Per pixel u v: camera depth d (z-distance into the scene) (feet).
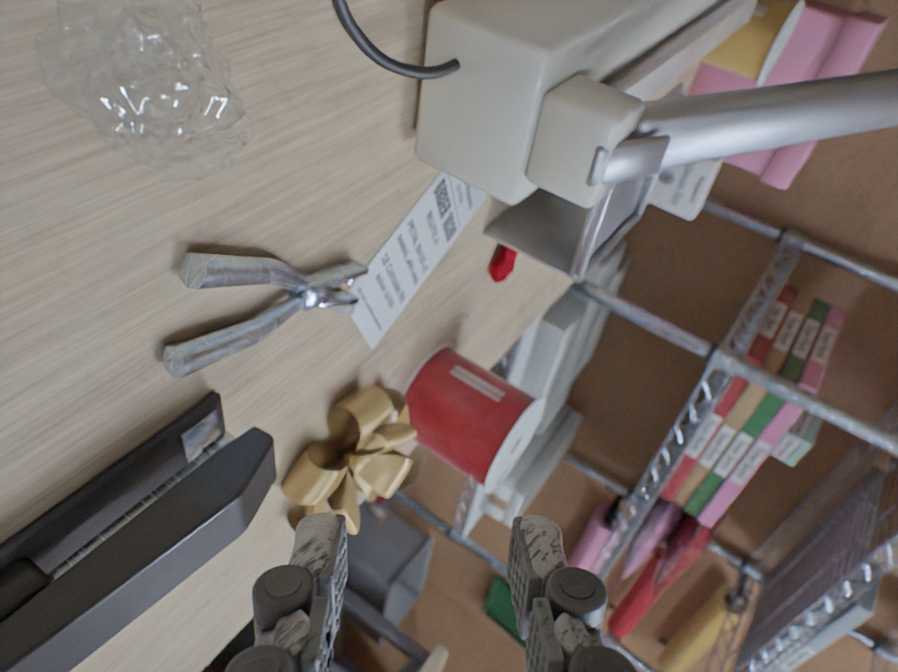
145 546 0.938
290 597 0.519
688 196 2.904
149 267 0.888
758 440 3.599
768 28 2.283
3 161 0.666
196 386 1.096
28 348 0.795
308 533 0.585
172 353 0.972
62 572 0.929
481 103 1.099
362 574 7.558
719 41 1.879
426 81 1.138
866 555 3.839
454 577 8.969
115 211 0.802
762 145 1.253
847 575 3.382
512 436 1.809
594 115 1.003
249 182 0.966
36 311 0.780
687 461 3.951
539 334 4.002
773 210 4.071
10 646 0.829
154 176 0.823
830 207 3.882
